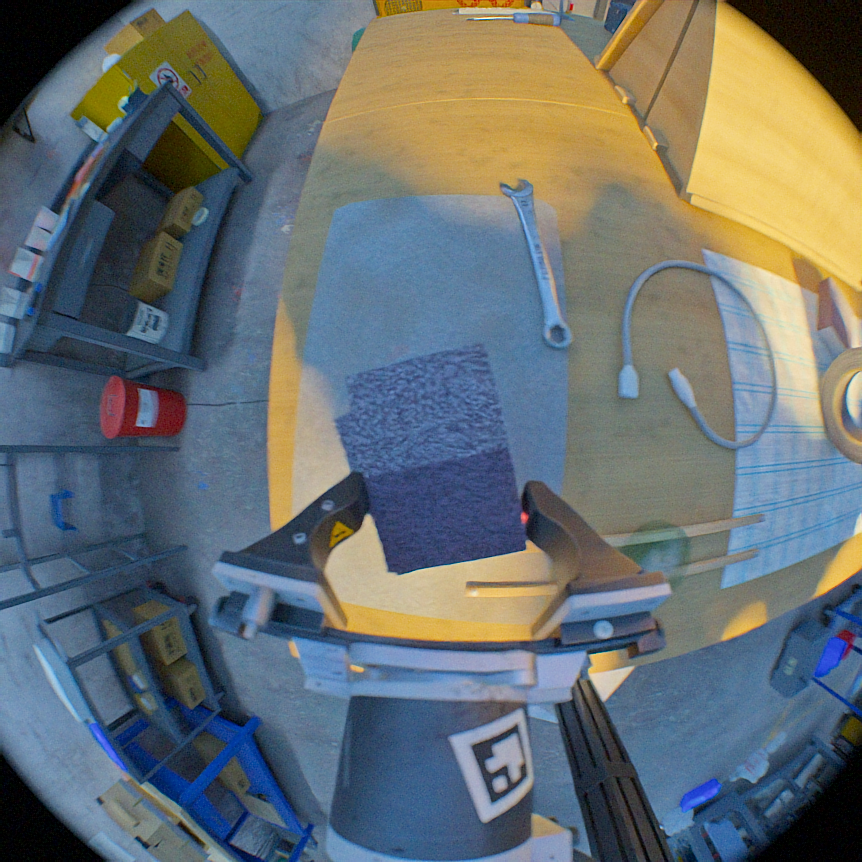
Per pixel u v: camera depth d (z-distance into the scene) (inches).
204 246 40.50
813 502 6.17
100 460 37.44
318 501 5.09
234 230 46.83
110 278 35.73
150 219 40.93
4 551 14.83
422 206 8.67
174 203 37.58
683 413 7.54
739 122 3.13
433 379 5.43
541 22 7.65
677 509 7.50
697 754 29.64
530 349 8.15
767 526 6.71
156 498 48.05
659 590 3.07
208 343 46.35
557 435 8.01
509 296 8.24
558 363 8.03
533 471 8.09
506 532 5.20
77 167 14.64
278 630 3.34
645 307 7.74
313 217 9.38
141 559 35.29
